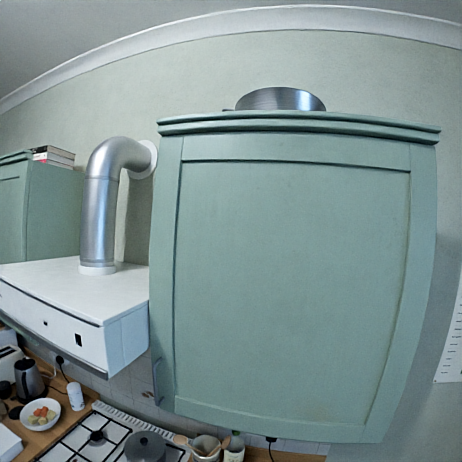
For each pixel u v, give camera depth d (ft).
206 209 1.455
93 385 3.010
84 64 2.986
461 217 1.913
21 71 2.852
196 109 2.578
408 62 1.997
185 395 1.505
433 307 1.985
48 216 2.286
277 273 1.359
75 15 1.992
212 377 1.454
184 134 1.466
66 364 3.061
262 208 1.378
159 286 1.504
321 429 1.253
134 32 2.553
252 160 1.382
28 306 1.278
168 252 1.486
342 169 1.272
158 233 1.503
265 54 2.388
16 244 1.962
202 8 2.208
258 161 1.382
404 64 2.012
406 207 1.185
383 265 1.219
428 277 1.127
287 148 1.317
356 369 1.241
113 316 1.180
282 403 1.344
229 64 2.488
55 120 3.222
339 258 1.279
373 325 1.226
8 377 2.504
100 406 2.774
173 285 1.501
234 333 1.417
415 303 1.144
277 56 2.357
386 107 2.095
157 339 1.517
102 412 2.700
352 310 1.258
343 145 1.244
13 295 1.337
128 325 1.316
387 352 1.199
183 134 1.466
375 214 1.231
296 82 2.315
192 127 1.395
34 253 2.104
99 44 2.685
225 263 1.428
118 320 1.223
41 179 2.128
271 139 1.338
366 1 1.780
